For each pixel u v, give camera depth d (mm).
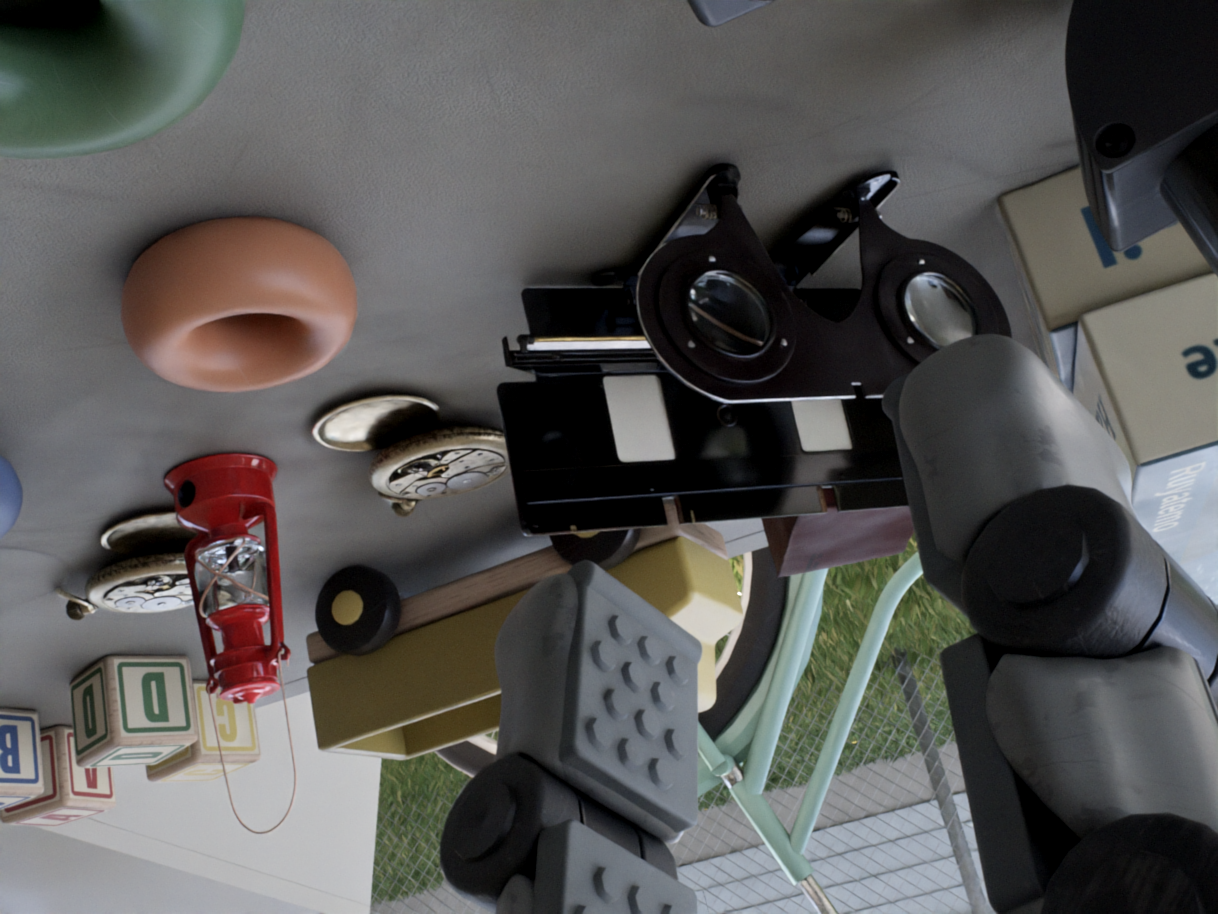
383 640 557
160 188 309
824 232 388
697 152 343
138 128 251
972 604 97
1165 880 76
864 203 370
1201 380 357
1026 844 85
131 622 573
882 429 415
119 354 371
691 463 384
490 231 356
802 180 366
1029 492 101
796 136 346
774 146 348
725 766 1864
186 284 313
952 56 329
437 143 316
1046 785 86
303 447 452
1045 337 403
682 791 130
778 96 328
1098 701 89
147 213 316
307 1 265
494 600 551
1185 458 357
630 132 329
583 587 133
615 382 386
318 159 312
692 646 141
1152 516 406
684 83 316
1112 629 91
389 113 302
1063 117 366
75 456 422
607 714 126
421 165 322
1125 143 268
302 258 321
